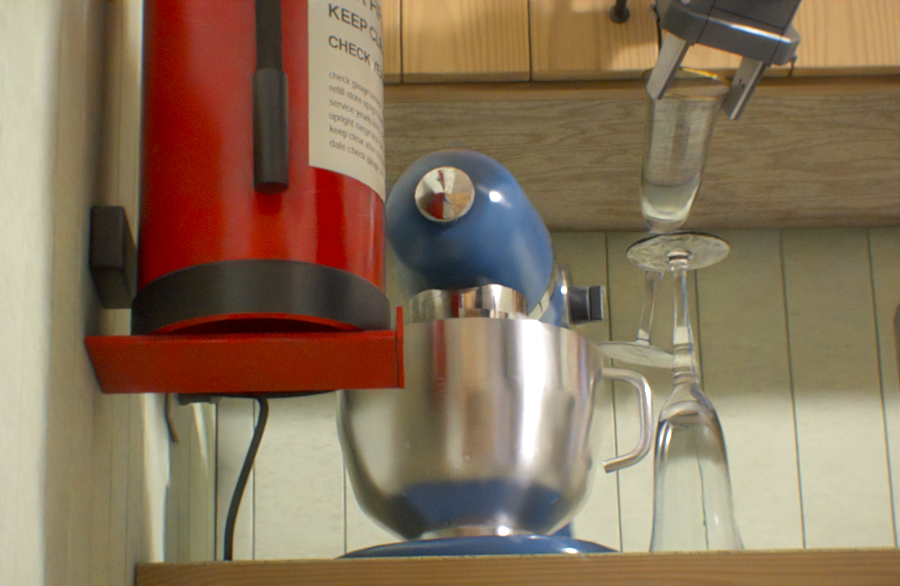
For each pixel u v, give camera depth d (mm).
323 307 1372
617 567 1617
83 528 1371
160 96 1437
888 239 2391
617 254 2382
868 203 2337
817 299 2368
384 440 1750
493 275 1812
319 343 1392
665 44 1991
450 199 1781
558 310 1958
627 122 2151
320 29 1435
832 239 2390
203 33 1429
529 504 1751
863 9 2095
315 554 2274
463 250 1787
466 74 2071
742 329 2356
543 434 1742
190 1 1441
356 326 1391
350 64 1443
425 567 1615
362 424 1767
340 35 1443
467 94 2089
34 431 1203
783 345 2351
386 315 1420
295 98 1413
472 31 2083
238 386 1459
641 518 2290
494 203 1792
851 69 2080
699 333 2356
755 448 2315
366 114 1445
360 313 1390
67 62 1345
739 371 2341
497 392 1732
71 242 1347
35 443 1205
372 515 1793
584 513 2291
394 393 1747
